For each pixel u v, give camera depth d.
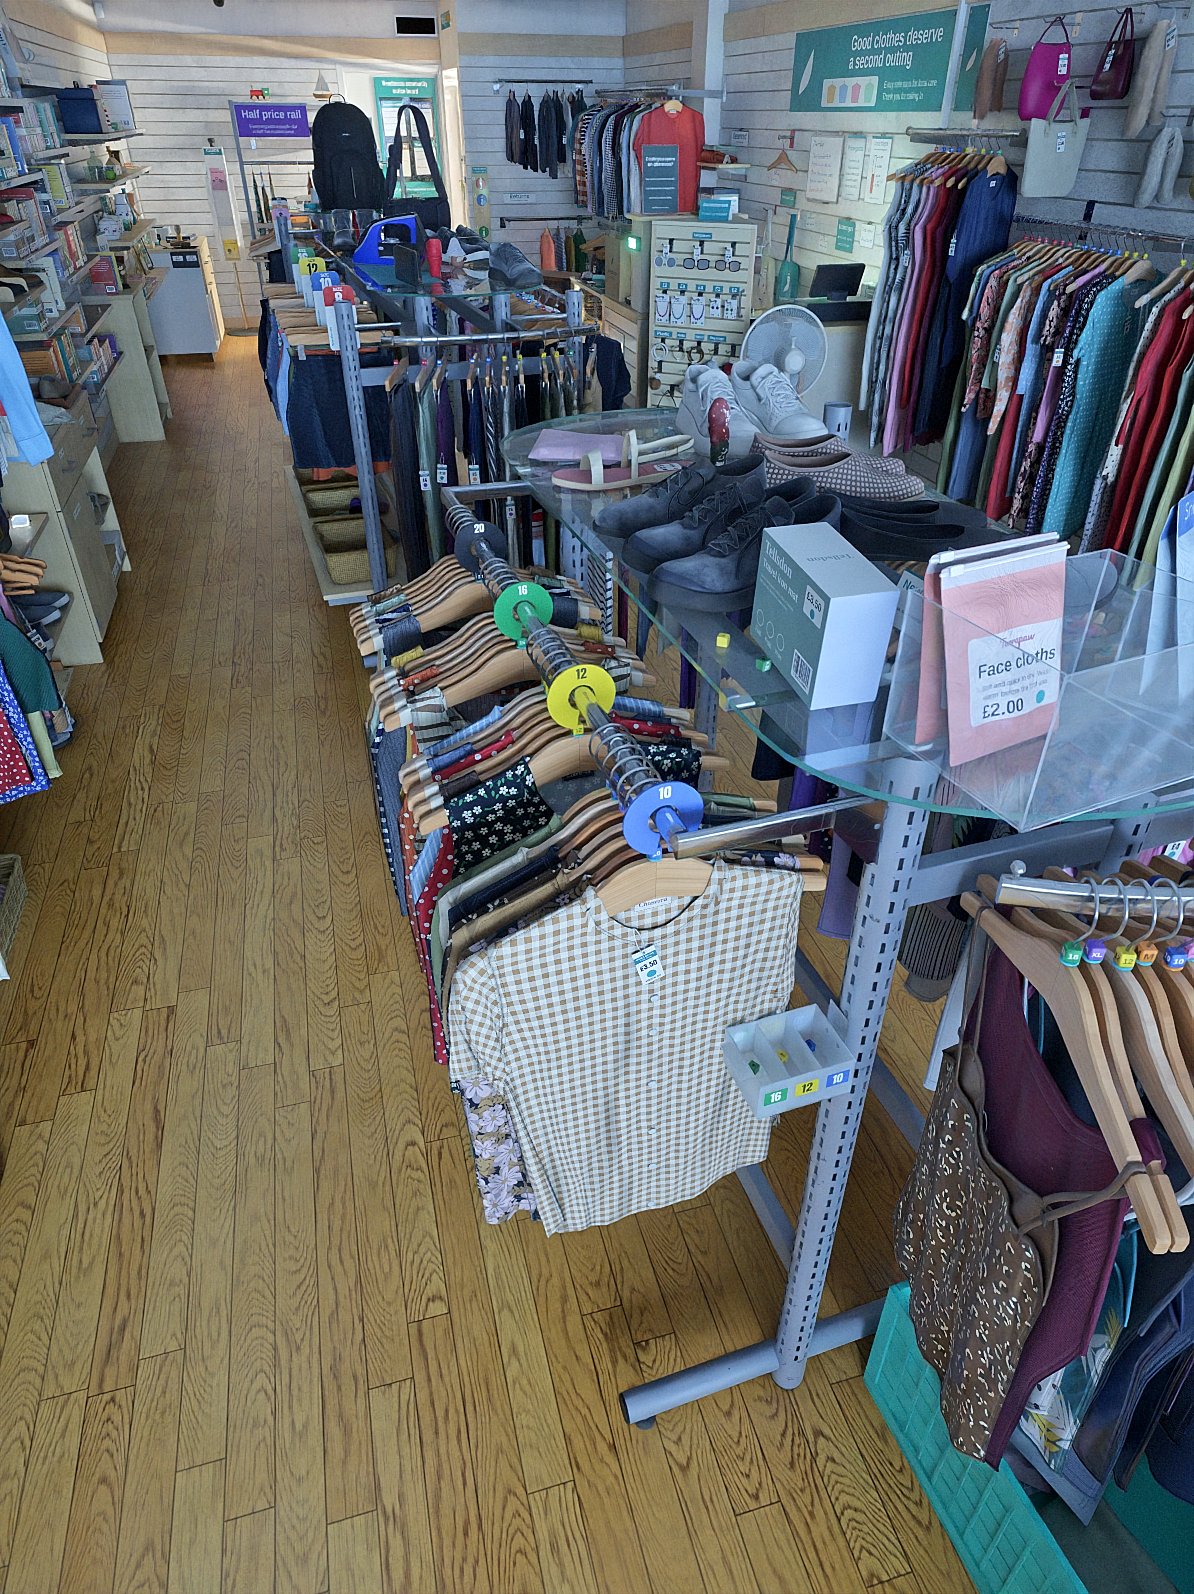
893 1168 2.064
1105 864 1.199
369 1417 1.669
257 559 4.878
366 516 3.499
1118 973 0.883
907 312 4.428
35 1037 2.353
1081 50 3.909
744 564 1.236
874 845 1.056
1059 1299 0.960
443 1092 2.221
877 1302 1.744
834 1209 1.413
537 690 1.397
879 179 5.328
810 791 2.084
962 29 4.541
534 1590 1.476
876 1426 1.660
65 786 3.228
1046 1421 1.111
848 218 5.702
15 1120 2.159
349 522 3.956
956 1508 1.501
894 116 5.131
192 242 8.634
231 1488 1.584
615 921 1.106
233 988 2.484
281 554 4.935
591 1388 1.707
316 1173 2.051
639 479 1.653
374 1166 2.065
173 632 4.189
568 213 9.355
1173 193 3.600
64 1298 1.837
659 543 1.317
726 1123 1.381
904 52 4.968
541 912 1.094
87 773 3.292
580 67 8.768
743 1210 1.984
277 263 5.916
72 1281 1.863
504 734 1.340
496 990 1.105
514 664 1.510
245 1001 2.448
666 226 4.820
